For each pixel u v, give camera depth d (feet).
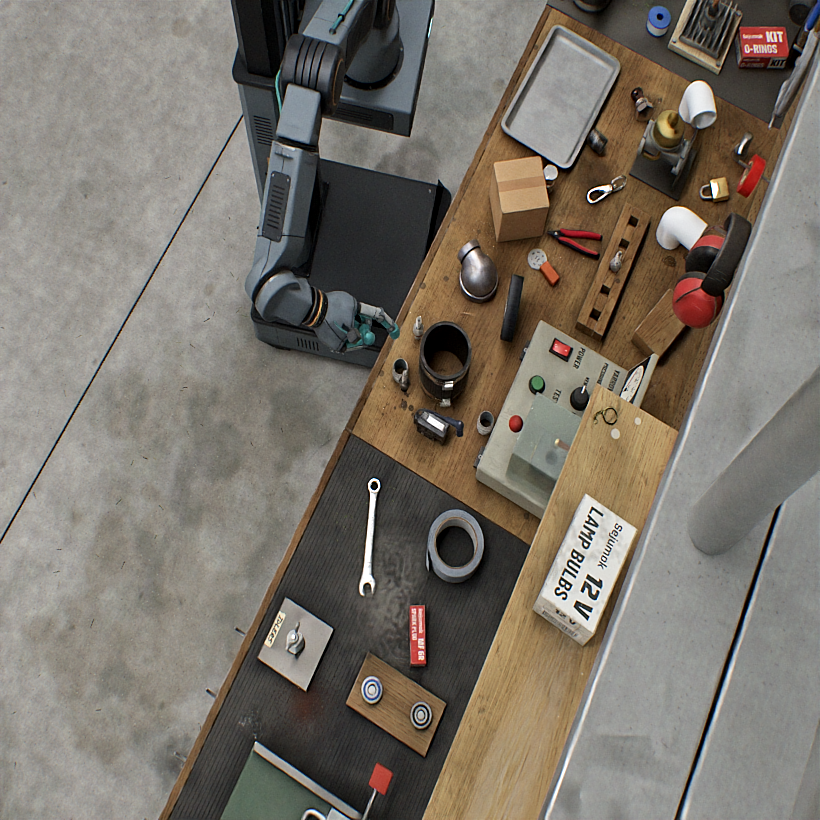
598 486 5.134
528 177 6.799
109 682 8.935
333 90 5.540
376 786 5.598
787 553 1.918
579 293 6.926
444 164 10.636
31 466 9.515
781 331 2.057
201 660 9.014
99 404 9.721
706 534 1.846
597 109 7.290
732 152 7.303
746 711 1.827
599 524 4.784
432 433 6.465
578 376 6.490
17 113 10.684
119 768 8.718
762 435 1.558
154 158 10.563
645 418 5.253
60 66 10.878
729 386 2.016
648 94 7.436
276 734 5.990
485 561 6.341
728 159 7.285
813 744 0.685
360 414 6.616
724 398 2.008
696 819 1.768
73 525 9.355
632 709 1.820
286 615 6.166
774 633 1.871
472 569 6.173
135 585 9.201
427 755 5.977
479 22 11.201
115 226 10.309
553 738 4.752
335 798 5.743
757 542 1.922
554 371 6.496
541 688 4.820
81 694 8.897
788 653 1.861
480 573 6.317
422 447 6.558
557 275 6.914
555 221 7.092
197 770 5.919
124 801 8.638
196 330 9.983
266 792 5.796
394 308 9.183
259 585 9.232
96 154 10.559
